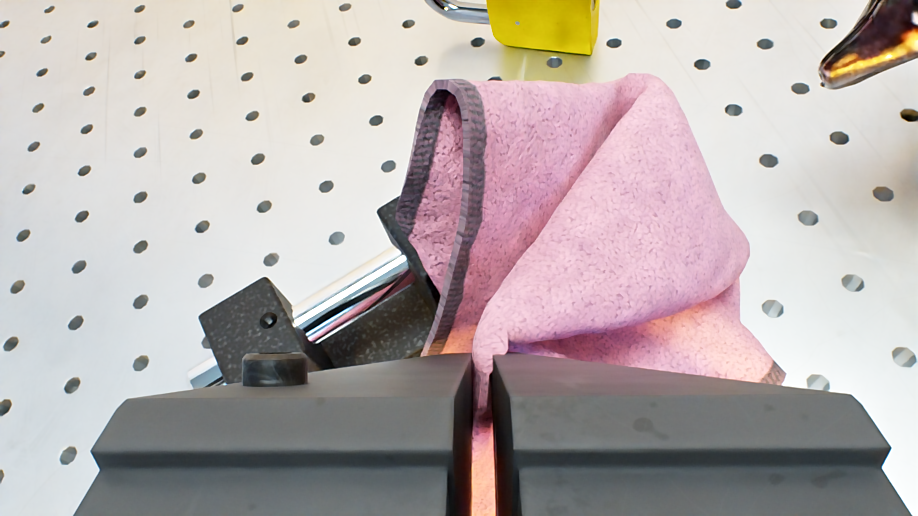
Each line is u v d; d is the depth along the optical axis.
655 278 0.147
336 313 0.161
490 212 0.138
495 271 0.151
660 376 0.065
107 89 0.299
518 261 0.144
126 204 0.261
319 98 0.272
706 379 0.061
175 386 0.216
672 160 0.159
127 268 0.245
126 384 0.220
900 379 0.178
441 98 0.130
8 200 0.274
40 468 0.210
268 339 0.153
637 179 0.154
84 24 0.328
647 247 0.149
